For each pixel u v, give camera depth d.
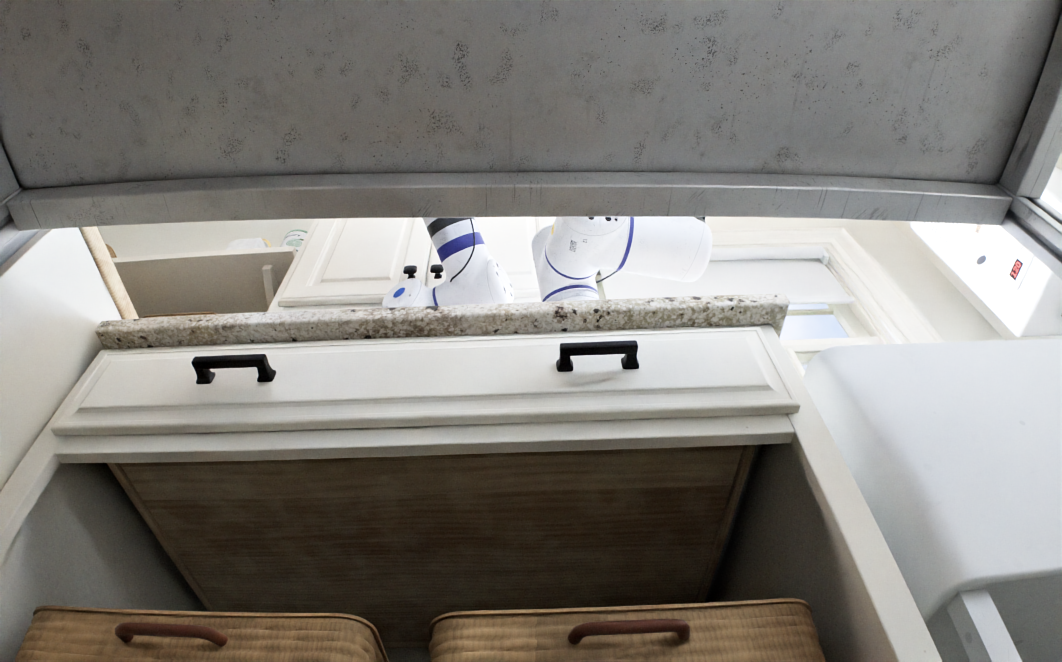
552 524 0.845
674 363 0.719
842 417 0.736
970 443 0.664
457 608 0.988
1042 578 0.549
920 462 0.649
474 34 0.574
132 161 0.646
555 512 0.828
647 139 0.640
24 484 0.639
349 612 0.996
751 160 0.654
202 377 0.722
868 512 0.572
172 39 0.567
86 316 0.805
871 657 0.534
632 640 0.557
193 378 0.734
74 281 0.781
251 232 2.441
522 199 0.642
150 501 0.812
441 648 0.562
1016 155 0.627
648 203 0.646
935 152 0.642
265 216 0.652
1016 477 0.626
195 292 1.756
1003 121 0.616
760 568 0.815
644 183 0.636
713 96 0.611
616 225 0.913
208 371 0.726
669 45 0.580
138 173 0.655
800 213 0.653
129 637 0.561
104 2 0.540
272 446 0.673
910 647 0.468
